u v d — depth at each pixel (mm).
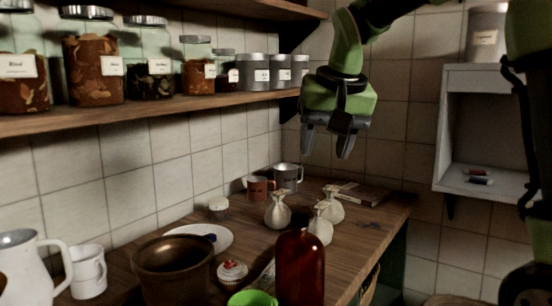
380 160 1384
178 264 722
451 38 1173
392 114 1325
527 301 255
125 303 716
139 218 1015
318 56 1441
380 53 1306
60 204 825
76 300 726
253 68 1136
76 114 611
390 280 1402
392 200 1256
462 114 1186
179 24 1055
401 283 1380
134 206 996
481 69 885
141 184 1007
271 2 1051
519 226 1171
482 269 1259
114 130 918
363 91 455
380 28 394
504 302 271
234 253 905
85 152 860
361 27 410
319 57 1439
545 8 233
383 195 1244
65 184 829
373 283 1265
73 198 849
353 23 406
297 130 1562
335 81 437
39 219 790
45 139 781
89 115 630
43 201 793
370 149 1397
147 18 787
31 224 778
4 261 599
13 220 747
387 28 402
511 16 253
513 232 1184
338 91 426
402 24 1246
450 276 1324
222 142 1279
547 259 246
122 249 928
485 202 1212
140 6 940
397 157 1346
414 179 1327
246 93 1047
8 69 564
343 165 1474
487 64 876
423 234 1349
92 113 634
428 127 1265
